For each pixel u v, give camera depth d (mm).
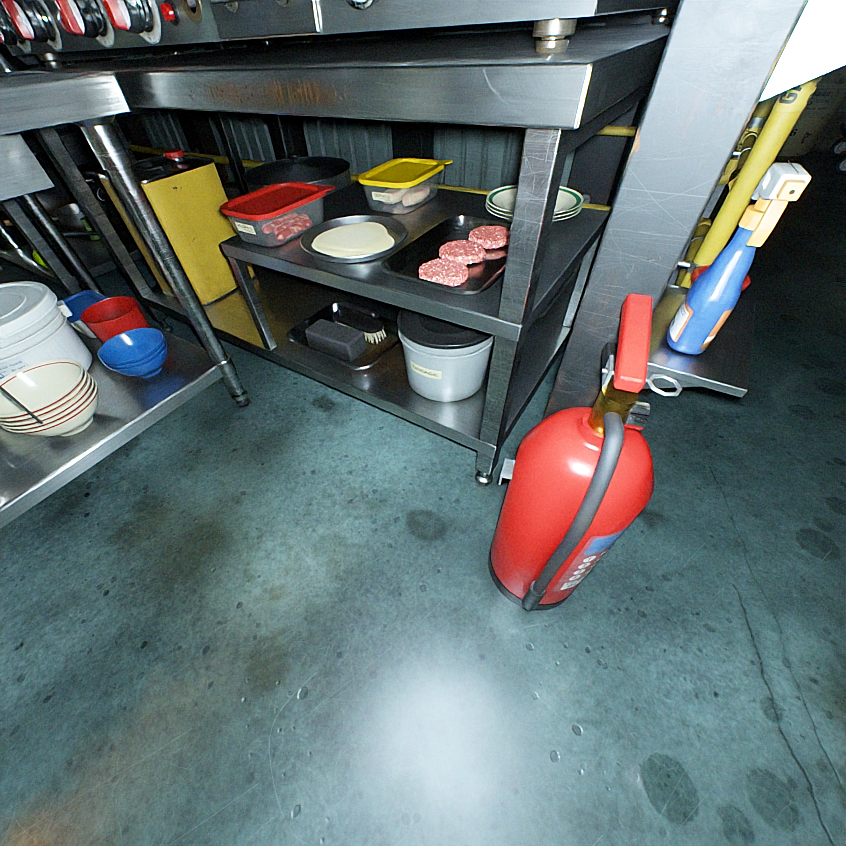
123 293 1575
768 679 574
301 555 749
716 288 468
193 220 1038
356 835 486
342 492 845
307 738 555
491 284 562
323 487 857
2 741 572
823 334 1143
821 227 1660
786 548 708
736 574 681
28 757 557
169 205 975
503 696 577
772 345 1120
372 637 642
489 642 628
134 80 578
